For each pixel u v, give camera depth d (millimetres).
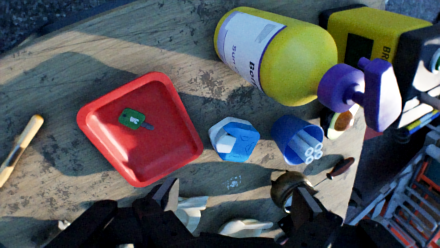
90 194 332
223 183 427
